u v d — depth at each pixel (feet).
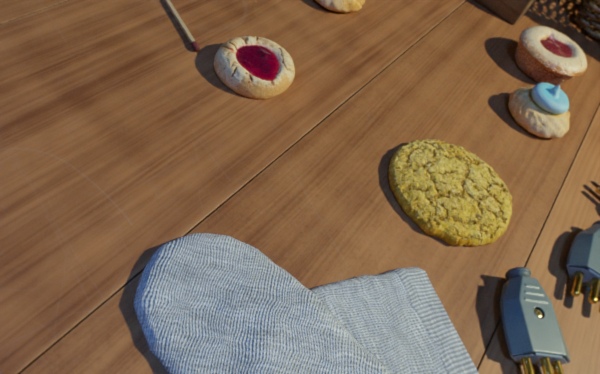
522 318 0.910
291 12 1.383
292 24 1.351
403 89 1.314
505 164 1.246
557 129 1.323
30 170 0.872
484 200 1.092
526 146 1.315
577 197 1.247
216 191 0.954
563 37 1.542
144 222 0.873
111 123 0.982
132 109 1.018
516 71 1.531
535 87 1.338
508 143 1.301
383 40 1.428
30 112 0.945
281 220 0.956
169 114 1.037
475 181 1.121
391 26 1.485
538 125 1.320
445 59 1.459
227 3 1.326
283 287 0.826
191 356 0.730
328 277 0.909
